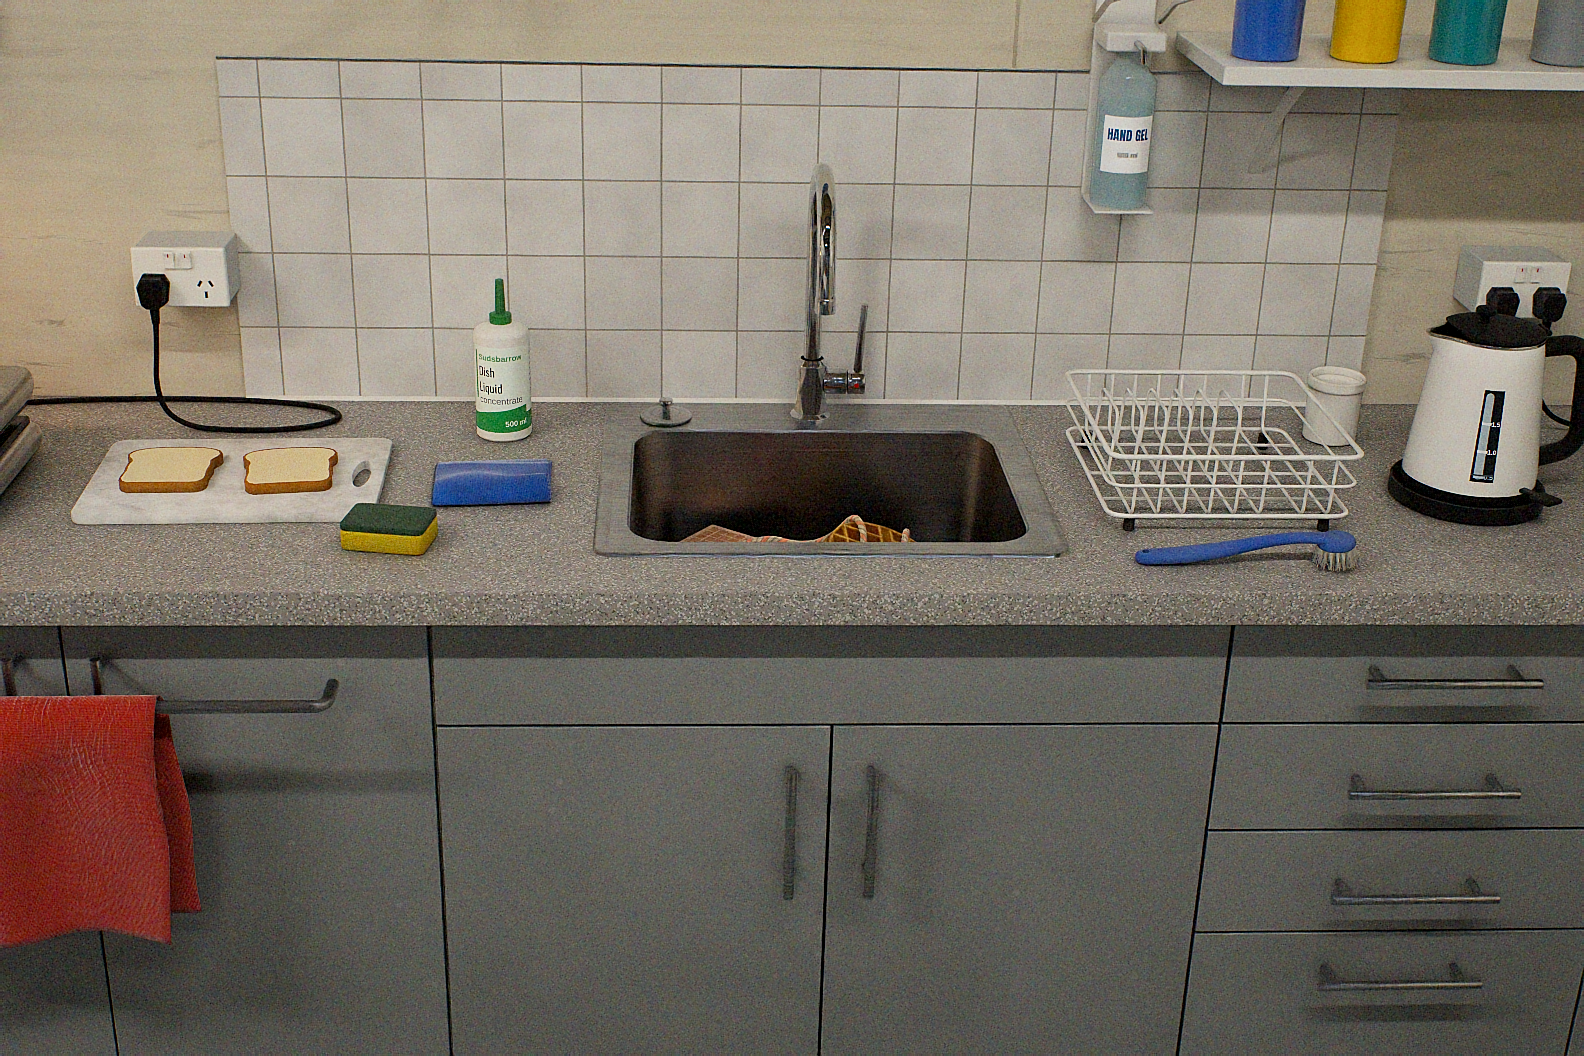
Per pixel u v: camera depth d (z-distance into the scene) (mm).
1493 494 2319
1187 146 2539
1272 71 2273
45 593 2063
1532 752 2287
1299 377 2676
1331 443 2548
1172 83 2506
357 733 2194
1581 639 2229
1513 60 2354
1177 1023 2417
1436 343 2311
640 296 2581
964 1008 2391
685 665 2182
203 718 2176
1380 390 2701
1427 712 2257
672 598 2104
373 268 2547
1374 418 2653
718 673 2188
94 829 2107
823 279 2312
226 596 2075
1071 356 2647
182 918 2279
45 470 2365
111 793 2080
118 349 2583
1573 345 2320
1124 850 2311
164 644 2138
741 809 2261
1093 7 2472
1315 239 2599
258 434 2492
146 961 2301
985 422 2593
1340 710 2250
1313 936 2375
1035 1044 2418
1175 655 2210
